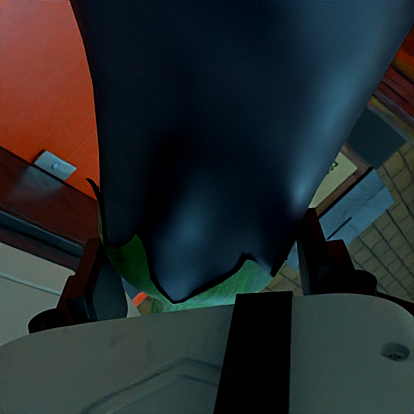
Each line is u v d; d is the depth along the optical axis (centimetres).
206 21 11.8
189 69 13.1
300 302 13.8
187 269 18.2
